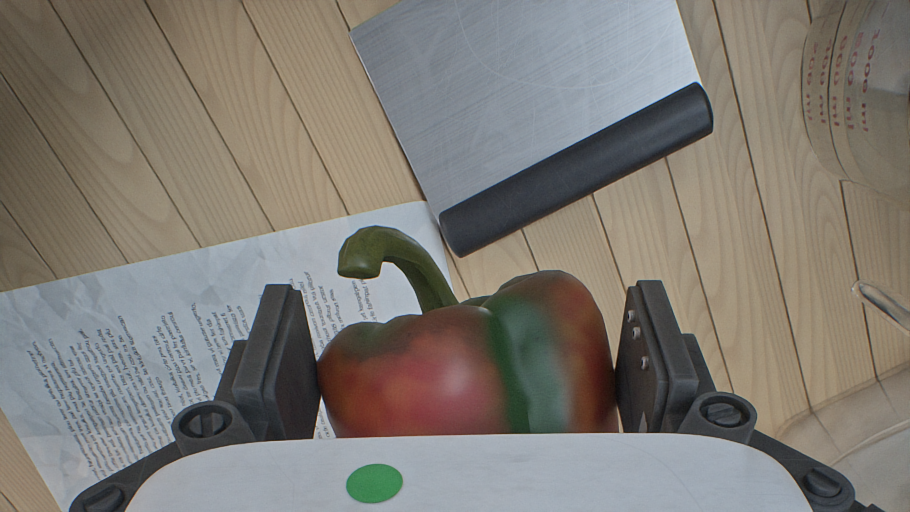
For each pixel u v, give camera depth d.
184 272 0.424
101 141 0.390
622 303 0.438
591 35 0.364
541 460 0.106
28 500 0.497
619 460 0.106
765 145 0.397
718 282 0.433
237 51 0.371
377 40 0.367
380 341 0.160
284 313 0.155
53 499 0.497
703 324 0.445
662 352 0.146
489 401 0.160
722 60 0.376
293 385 0.154
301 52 0.371
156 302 0.432
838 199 0.411
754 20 0.368
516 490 0.102
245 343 0.159
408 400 0.157
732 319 0.444
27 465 0.484
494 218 0.392
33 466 0.485
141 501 0.101
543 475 0.104
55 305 0.432
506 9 0.360
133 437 0.475
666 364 0.143
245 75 0.376
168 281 0.426
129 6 0.361
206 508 0.099
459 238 0.397
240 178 0.400
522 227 0.399
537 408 0.168
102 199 0.404
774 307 0.441
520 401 0.165
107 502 0.123
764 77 0.381
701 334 0.448
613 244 0.421
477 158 0.389
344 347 0.164
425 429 0.158
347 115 0.386
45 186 0.400
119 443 0.477
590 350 0.171
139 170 0.397
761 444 0.139
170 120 0.386
